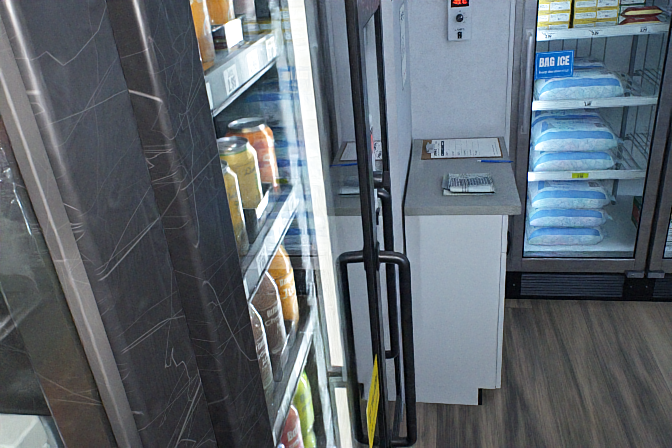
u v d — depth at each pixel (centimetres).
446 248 209.8
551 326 280.9
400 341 230.5
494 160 231.8
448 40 245.6
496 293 214.9
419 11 245.6
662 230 266.8
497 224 202.3
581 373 251.4
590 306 292.0
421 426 233.1
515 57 247.7
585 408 233.9
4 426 25.3
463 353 229.7
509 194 205.2
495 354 227.4
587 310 289.4
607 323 279.3
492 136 264.7
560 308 292.7
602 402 236.0
